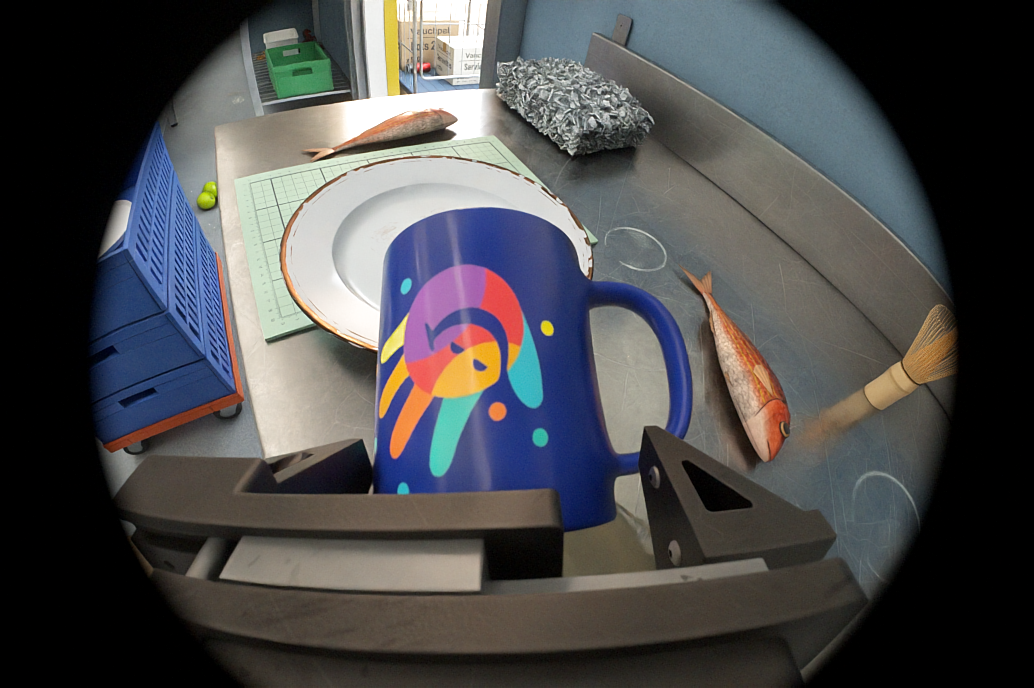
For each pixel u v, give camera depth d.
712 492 0.094
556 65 0.517
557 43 0.666
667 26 0.478
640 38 0.522
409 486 0.098
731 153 0.462
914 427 0.308
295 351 0.251
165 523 0.055
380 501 0.059
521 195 0.360
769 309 0.362
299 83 1.739
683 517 0.085
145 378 0.734
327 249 0.282
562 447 0.102
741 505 0.087
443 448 0.097
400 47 2.031
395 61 1.742
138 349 0.675
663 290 0.349
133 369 0.698
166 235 0.752
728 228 0.437
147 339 0.674
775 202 0.438
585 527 0.098
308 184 0.351
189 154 1.739
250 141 0.390
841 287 0.405
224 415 1.000
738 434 0.272
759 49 0.393
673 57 0.493
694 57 0.468
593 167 0.463
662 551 0.099
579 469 0.103
